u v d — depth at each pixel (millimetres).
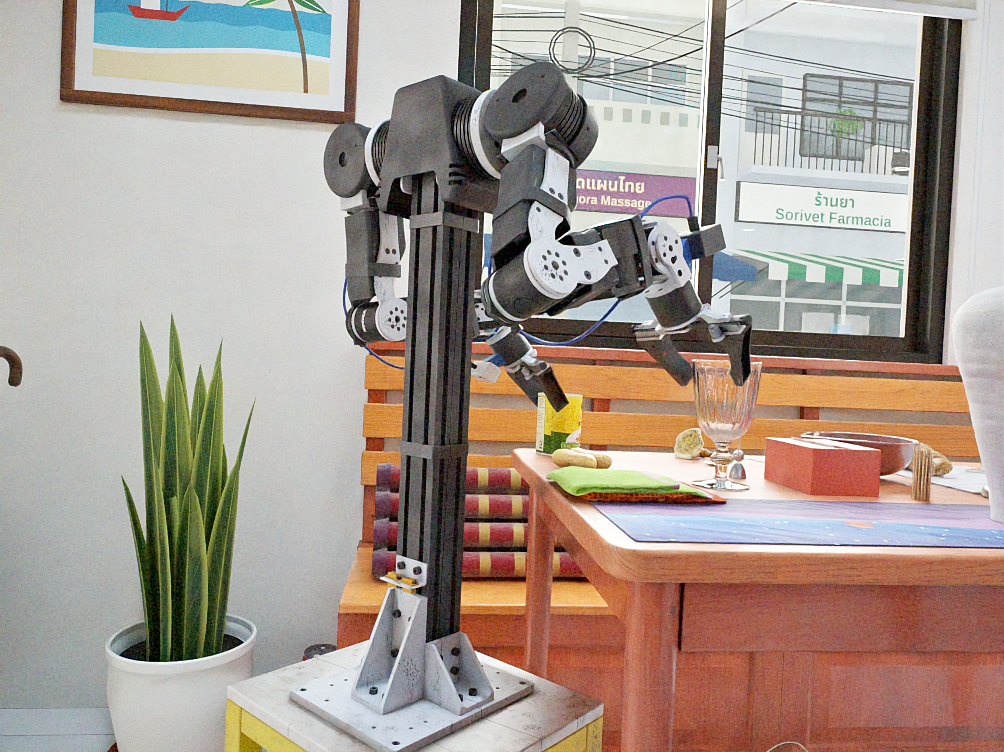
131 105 1754
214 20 1780
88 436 1782
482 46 1897
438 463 896
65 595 1787
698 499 816
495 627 1419
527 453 1219
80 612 1792
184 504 1497
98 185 1768
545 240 691
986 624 684
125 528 1798
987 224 2030
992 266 2035
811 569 616
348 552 1860
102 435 1786
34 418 1767
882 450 1030
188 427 1504
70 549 1785
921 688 1524
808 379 1931
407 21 1839
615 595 742
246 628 1676
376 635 906
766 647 660
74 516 1784
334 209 1832
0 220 1746
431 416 892
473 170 858
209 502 1542
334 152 999
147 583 1559
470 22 1876
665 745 643
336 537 1856
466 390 927
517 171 753
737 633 657
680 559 603
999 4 2015
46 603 1783
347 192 986
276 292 1822
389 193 911
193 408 1633
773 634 661
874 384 1953
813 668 1503
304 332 1832
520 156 759
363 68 1830
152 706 1436
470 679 919
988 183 2026
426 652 893
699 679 1469
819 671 1502
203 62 1780
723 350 1977
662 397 1889
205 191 1796
